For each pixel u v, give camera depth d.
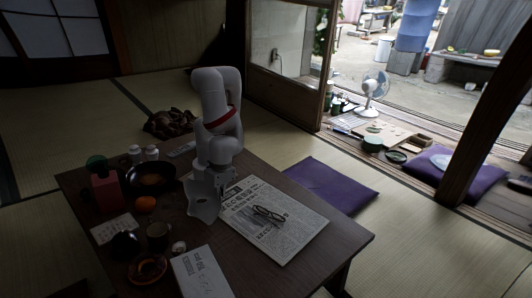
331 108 2.695
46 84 2.984
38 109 2.525
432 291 1.276
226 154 0.994
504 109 1.405
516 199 1.817
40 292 1.222
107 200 1.085
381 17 10.387
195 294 0.802
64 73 3.025
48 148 2.052
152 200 1.110
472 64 4.851
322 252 0.996
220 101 0.950
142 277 0.863
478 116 1.481
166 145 1.520
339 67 5.573
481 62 4.391
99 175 1.055
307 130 2.450
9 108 2.505
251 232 1.046
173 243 1.002
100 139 2.178
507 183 1.927
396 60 5.247
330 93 2.665
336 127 2.507
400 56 5.175
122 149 2.080
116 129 2.312
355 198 1.672
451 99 4.381
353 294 1.240
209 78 0.923
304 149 2.185
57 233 1.452
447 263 1.398
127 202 1.160
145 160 1.401
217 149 0.977
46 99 2.696
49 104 2.616
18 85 2.914
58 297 1.136
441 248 1.468
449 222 1.620
